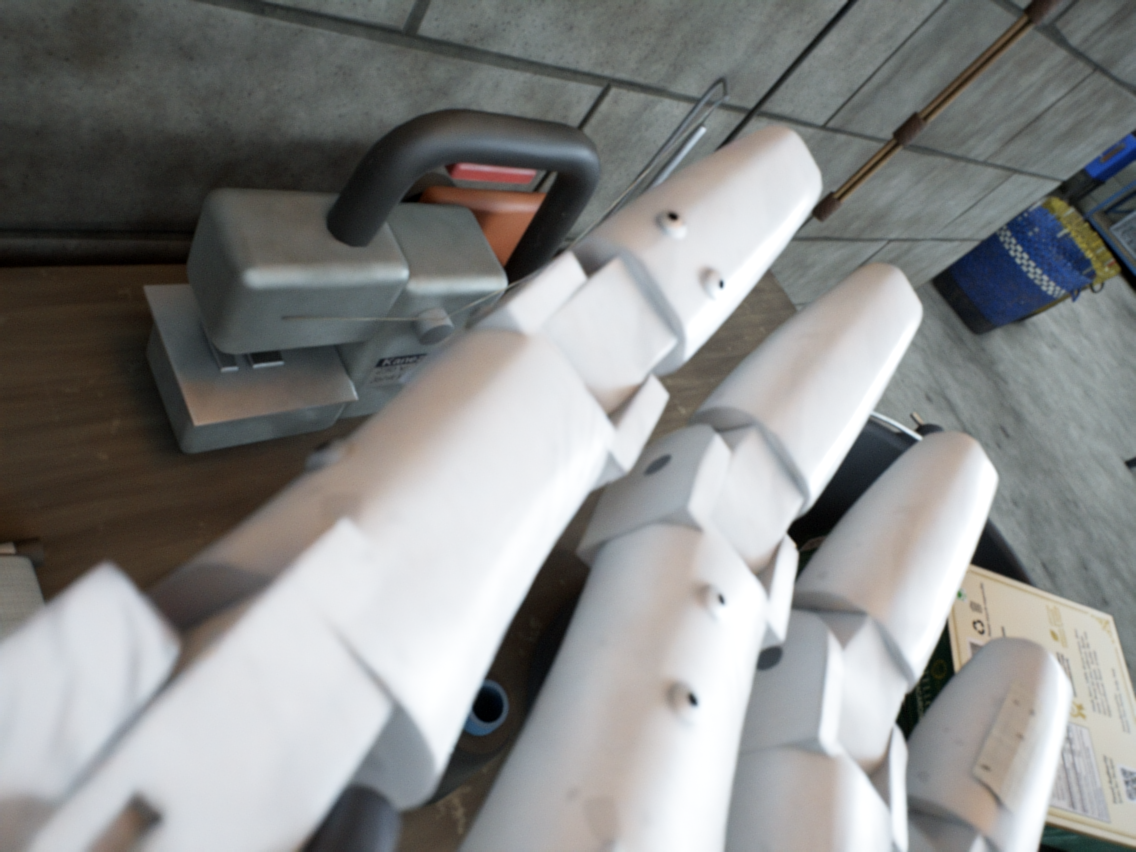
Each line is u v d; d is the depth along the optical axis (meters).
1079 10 1.001
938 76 0.978
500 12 0.550
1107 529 3.096
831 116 0.939
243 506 0.519
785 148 0.073
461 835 0.484
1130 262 6.035
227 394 0.484
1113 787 0.377
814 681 0.061
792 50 0.768
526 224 0.619
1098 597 2.707
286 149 0.569
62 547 0.447
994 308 3.335
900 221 1.444
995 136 1.276
